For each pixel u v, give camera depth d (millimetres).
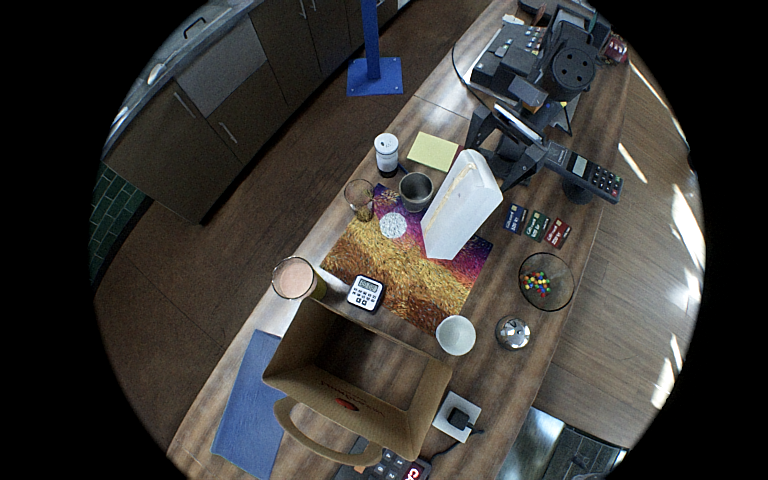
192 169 1401
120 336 1485
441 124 838
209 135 1392
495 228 726
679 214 1760
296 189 1811
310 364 600
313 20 1574
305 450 558
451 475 542
